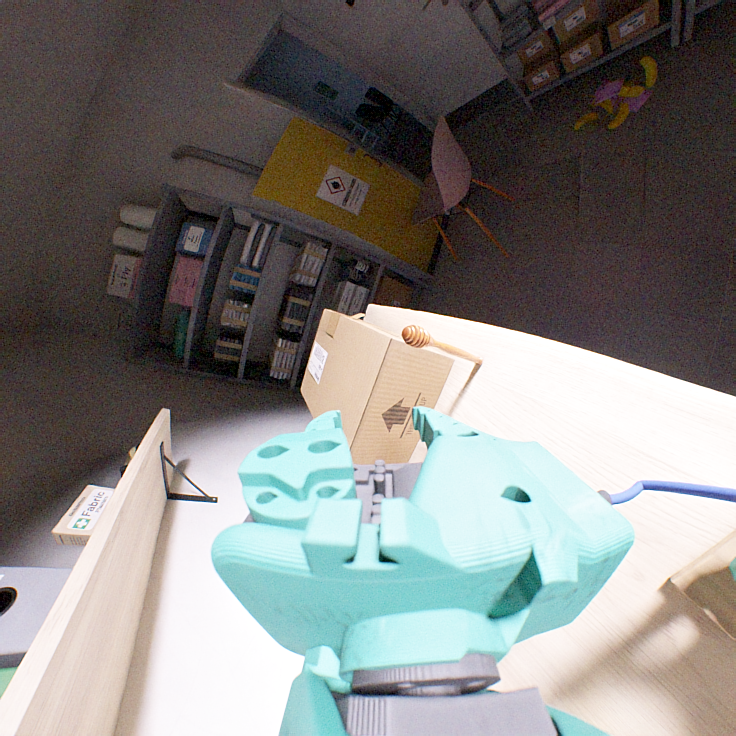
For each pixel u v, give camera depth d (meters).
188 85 0.680
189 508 0.406
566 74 0.572
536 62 0.623
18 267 0.467
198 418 0.777
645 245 0.518
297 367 1.397
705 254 0.331
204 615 0.208
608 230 0.653
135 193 0.827
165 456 0.382
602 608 0.102
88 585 0.088
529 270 1.044
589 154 0.663
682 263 0.403
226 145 1.007
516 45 0.541
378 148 3.050
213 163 1.022
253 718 0.105
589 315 0.759
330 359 0.443
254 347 1.640
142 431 0.543
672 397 0.111
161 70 0.553
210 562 0.309
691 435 0.092
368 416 0.320
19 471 0.187
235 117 0.938
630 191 0.533
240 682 0.139
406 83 1.208
